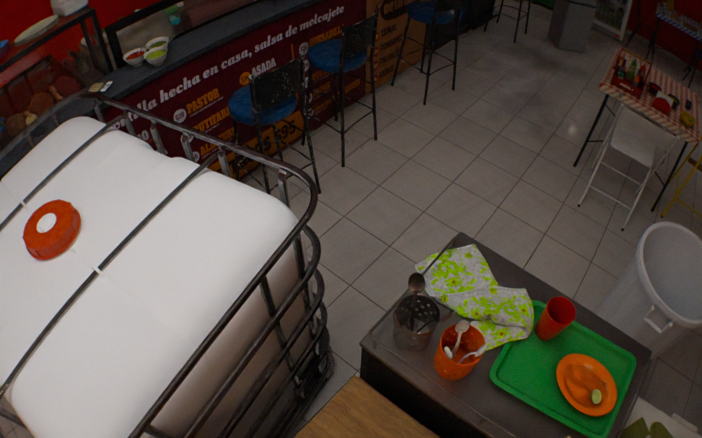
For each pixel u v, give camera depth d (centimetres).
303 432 96.9
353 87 318.3
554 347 98.6
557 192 266.4
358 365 194.6
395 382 104.4
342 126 262.2
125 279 93.2
